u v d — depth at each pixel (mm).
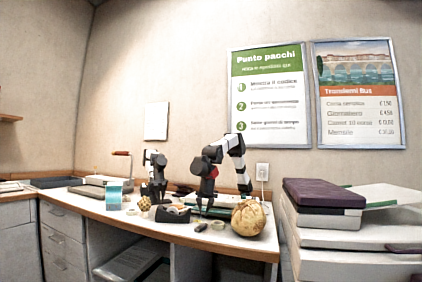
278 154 1058
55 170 1560
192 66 1312
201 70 1283
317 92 985
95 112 1674
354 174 894
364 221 459
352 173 899
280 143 1051
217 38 1255
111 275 763
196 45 1314
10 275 733
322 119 972
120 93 1562
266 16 1133
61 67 1580
